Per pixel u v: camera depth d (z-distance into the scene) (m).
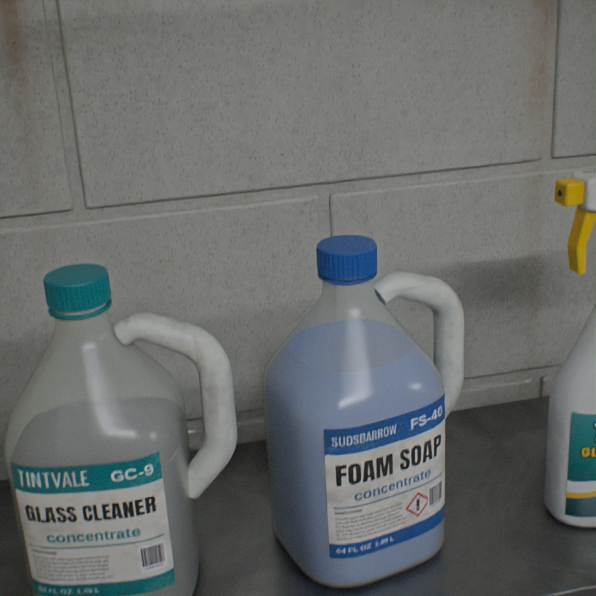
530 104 0.801
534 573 0.667
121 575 0.615
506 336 0.878
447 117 0.790
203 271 0.793
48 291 0.590
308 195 0.793
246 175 0.772
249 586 0.670
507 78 0.789
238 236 0.789
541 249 0.853
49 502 0.593
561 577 0.661
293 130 0.767
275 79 0.749
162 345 0.613
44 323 0.780
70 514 0.596
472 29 0.768
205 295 0.801
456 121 0.793
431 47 0.766
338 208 0.799
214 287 0.800
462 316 0.685
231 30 0.729
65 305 0.587
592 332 0.673
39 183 0.739
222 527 0.736
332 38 0.747
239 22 0.728
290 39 0.741
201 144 0.755
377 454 0.624
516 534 0.709
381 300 0.658
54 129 0.727
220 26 0.726
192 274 0.792
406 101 0.778
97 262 0.771
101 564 0.611
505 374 0.897
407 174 0.803
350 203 0.799
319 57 0.750
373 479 0.629
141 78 0.728
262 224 0.789
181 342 0.610
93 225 0.760
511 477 0.779
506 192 0.826
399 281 0.652
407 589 0.658
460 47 0.771
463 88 0.784
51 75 0.713
